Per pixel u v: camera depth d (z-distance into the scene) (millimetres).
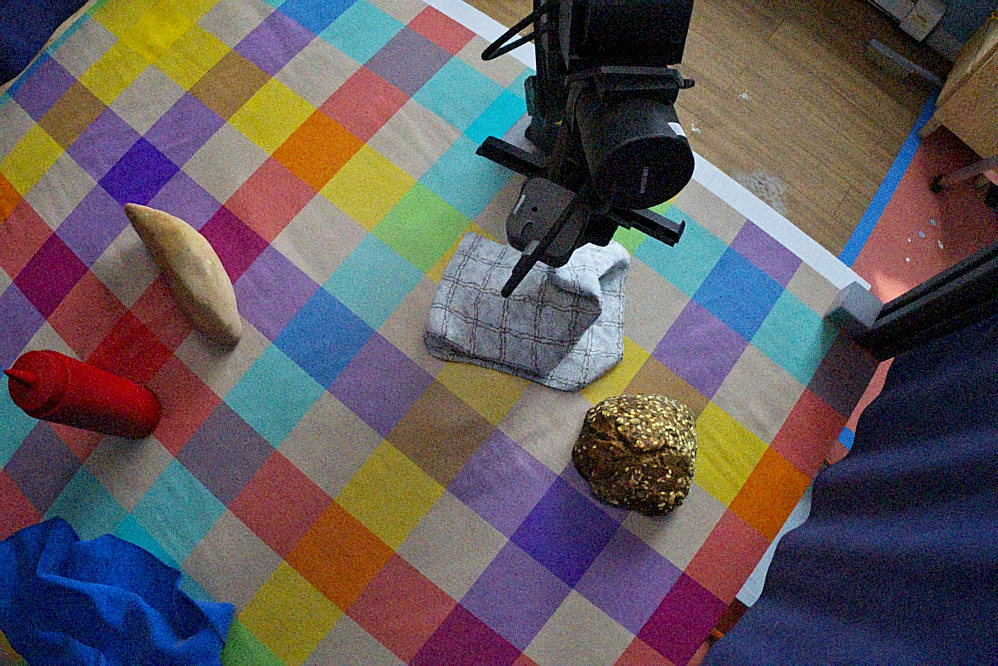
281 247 653
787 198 1693
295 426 608
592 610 572
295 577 573
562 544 587
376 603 569
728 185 686
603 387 625
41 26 699
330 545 581
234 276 644
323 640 559
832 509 555
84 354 619
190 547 576
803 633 455
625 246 662
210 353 623
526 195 435
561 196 434
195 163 676
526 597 574
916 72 1763
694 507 598
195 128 687
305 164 677
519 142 676
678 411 590
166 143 682
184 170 674
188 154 679
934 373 538
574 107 416
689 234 667
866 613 401
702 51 1808
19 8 650
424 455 604
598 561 584
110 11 732
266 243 654
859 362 637
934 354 555
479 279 624
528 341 591
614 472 578
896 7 1793
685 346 637
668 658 562
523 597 574
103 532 575
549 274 570
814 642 431
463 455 605
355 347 629
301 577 573
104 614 535
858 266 1649
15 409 602
